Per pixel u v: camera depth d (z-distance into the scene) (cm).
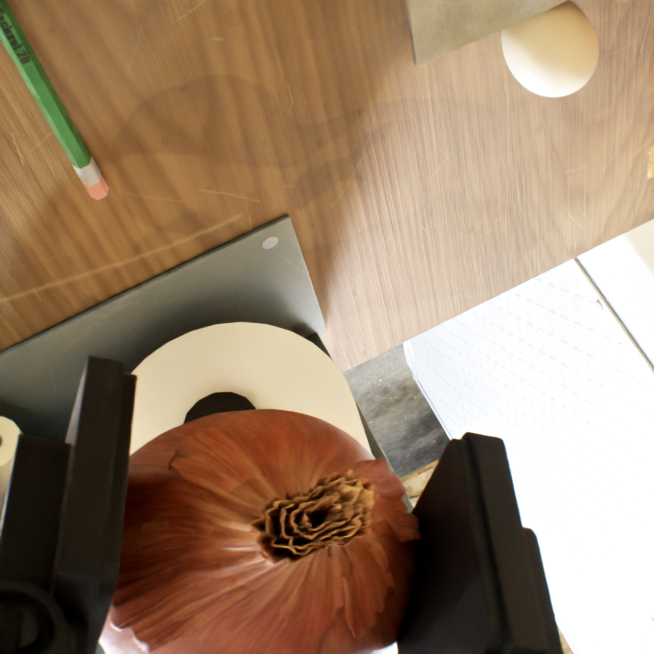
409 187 56.1
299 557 14.8
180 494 16.9
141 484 17.6
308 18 45.3
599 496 144.8
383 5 46.4
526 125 56.1
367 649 17.4
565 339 127.7
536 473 174.3
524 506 195.5
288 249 55.3
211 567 16.1
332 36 46.5
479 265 63.8
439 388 222.4
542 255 65.7
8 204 46.1
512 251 64.1
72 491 14.9
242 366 52.3
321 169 52.4
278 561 14.8
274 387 51.6
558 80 48.4
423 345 217.1
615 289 105.9
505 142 56.5
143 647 16.9
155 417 51.8
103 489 15.0
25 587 13.9
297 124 49.6
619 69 55.8
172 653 16.9
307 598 16.2
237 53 45.2
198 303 55.6
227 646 16.5
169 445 18.0
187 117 46.7
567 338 126.8
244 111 47.7
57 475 16.0
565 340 127.9
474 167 57.0
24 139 44.0
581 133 58.5
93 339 54.3
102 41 42.0
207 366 52.6
